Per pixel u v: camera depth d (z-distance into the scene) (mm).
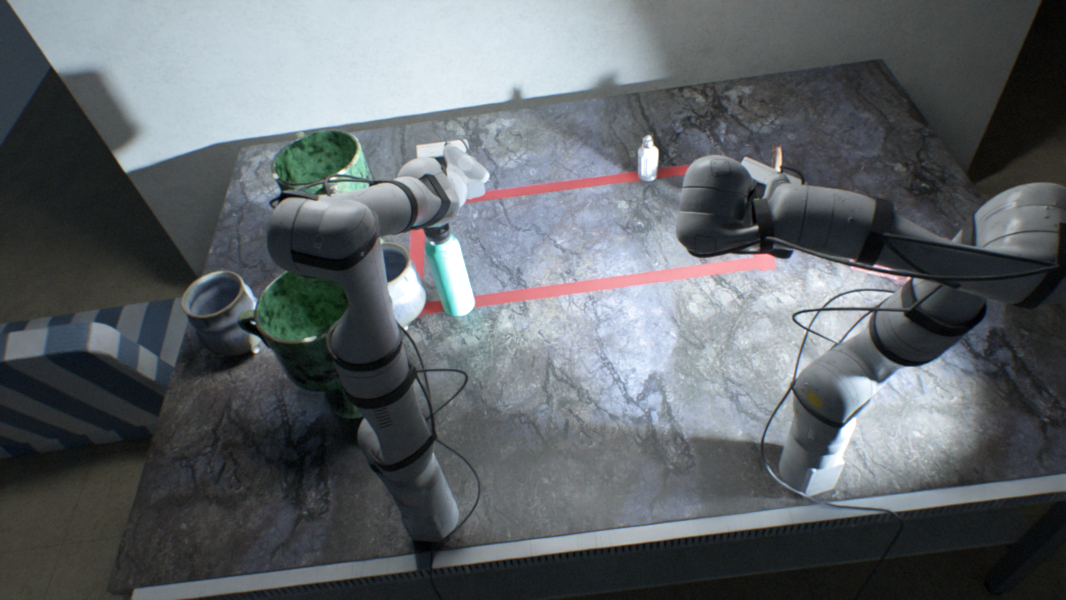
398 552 1308
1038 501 1290
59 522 2227
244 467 1455
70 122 3704
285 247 785
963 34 2193
